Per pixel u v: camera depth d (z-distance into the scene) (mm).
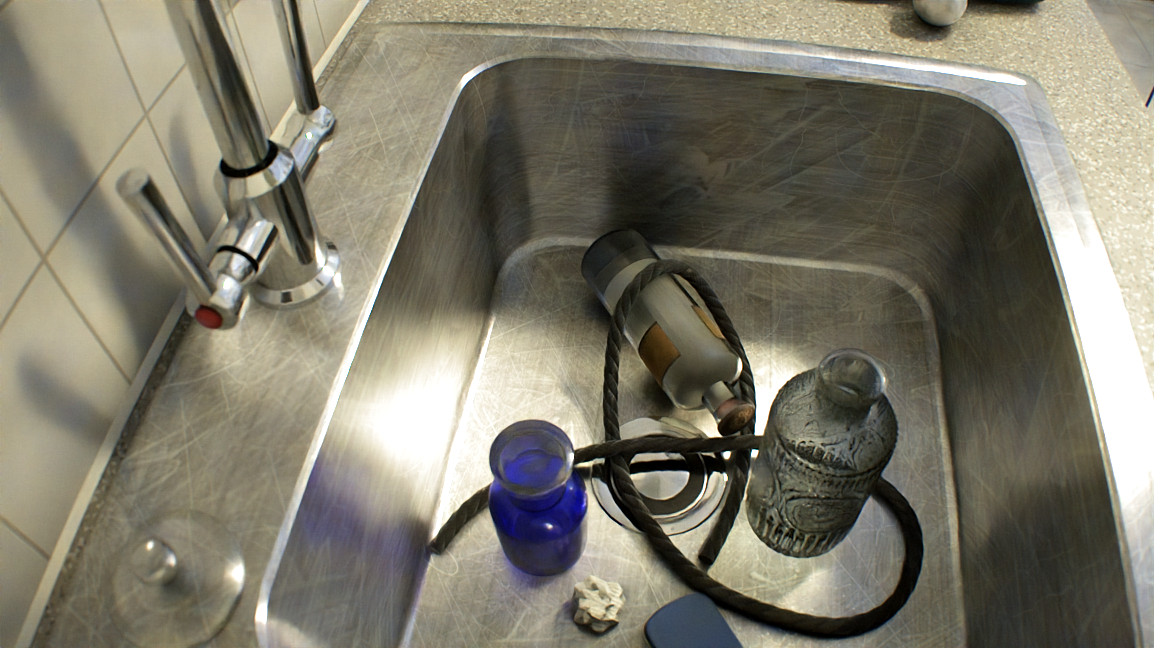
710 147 598
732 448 537
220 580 320
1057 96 529
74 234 334
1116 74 550
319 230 421
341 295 426
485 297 632
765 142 587
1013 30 585
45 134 305
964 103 527
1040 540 398
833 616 480
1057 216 448
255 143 359
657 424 571
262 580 328
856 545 509
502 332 628
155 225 301
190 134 419
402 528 481
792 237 648
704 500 533
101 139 344
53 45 300
